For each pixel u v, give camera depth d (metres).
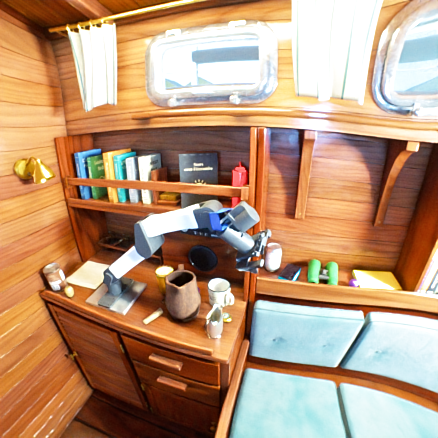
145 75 0.755
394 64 0.533
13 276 0.771
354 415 0.795
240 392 0.911
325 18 0.481
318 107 0.657
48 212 0.914
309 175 0.857
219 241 0.965
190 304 0.767
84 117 0.896
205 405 0.834
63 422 1.044
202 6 0.612
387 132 0.619
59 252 0.988
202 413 0.887
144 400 1.001
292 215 0.979
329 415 0.796
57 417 1.008
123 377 0.960
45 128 0.842
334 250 0.981
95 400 1.173
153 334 0.707
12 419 0.836
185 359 0.712
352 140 0.801
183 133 0.977
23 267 0.808
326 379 1.020
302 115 0.631
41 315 0.891
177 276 0.832
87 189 1.048
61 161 0.934
